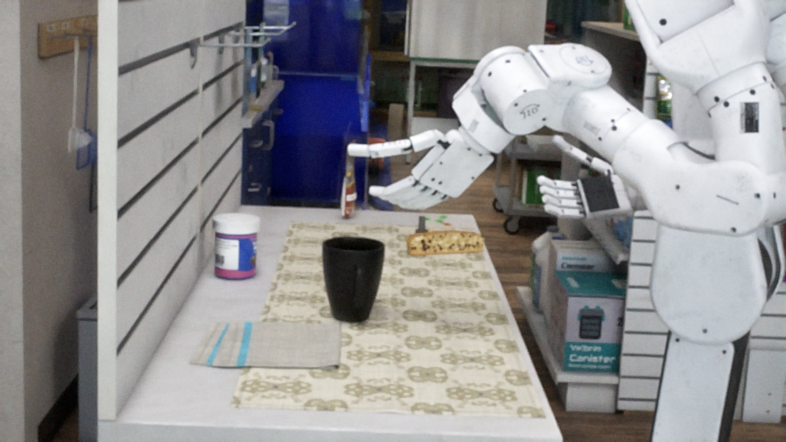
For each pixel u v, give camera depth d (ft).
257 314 5.304
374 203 21.745
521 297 14.850
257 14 28.199
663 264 5.220
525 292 15.079
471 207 22.571
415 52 26.704
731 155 4.381
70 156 11.008
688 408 5.442
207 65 5.868
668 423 5.497
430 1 26.489
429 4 26.503
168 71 4.744
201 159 5.802
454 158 4.931
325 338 4.937
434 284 5.941
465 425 4.111
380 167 25.606
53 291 10.611
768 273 5.409
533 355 13.854
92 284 12.138
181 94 5.097
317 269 6.126
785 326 11.919
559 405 12.263
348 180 7.365
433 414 4.197
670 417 5.489
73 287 11.342
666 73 4.491
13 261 9.592
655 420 5.535
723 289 5.112
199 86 5.634
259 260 6.281
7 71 9.306
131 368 4.241
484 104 5.020
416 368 4.668
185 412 4.106
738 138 4.355
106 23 3.752
